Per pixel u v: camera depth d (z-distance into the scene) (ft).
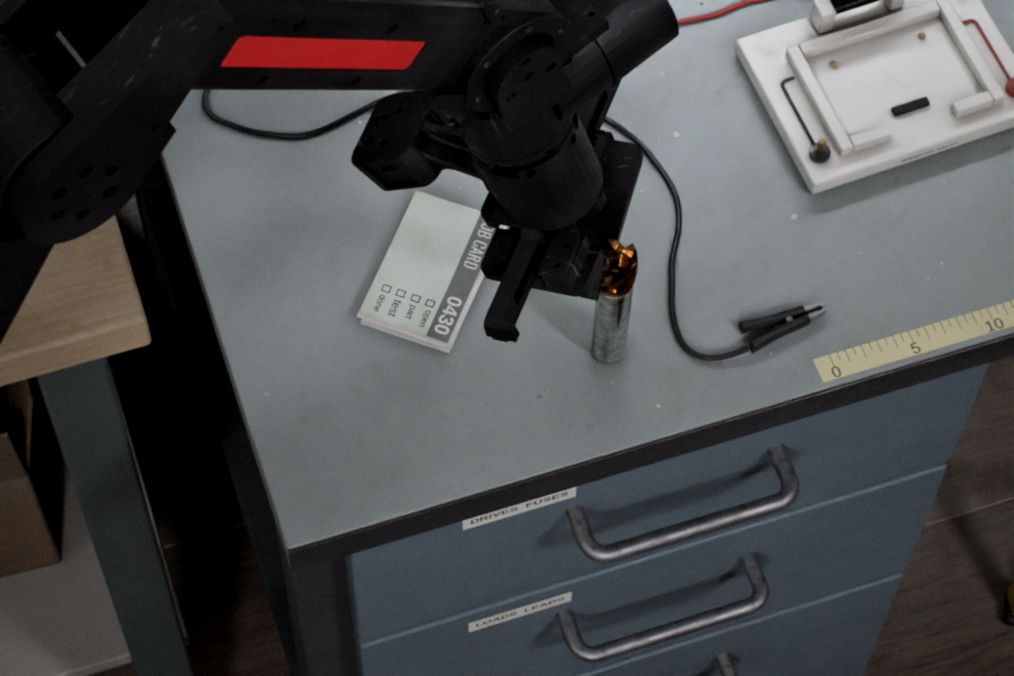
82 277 4.263
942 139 4.864
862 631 6.161
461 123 3.887
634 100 4.950
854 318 4.718
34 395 6.774
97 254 4.287
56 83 3.103
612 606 5.394
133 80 3.025
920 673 7.068
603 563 5.151
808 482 5.145
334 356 4.644
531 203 4.082
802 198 4.848
